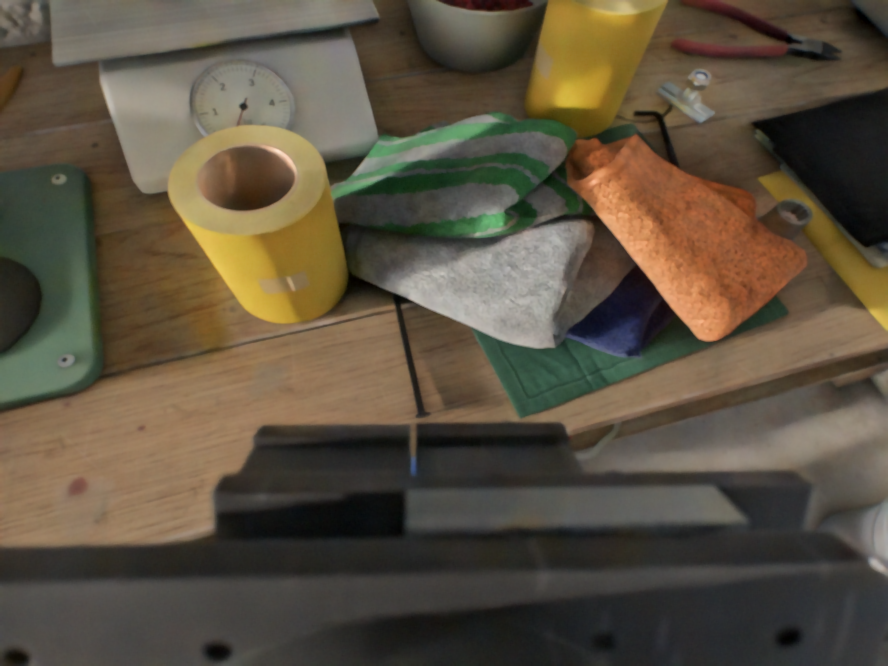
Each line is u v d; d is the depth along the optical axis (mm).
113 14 385
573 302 342
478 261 345
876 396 1295
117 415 338
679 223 331
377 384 356
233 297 379
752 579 58
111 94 383
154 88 388
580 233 334
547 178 350
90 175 419
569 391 359
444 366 364
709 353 378
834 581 58
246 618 56
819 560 58
